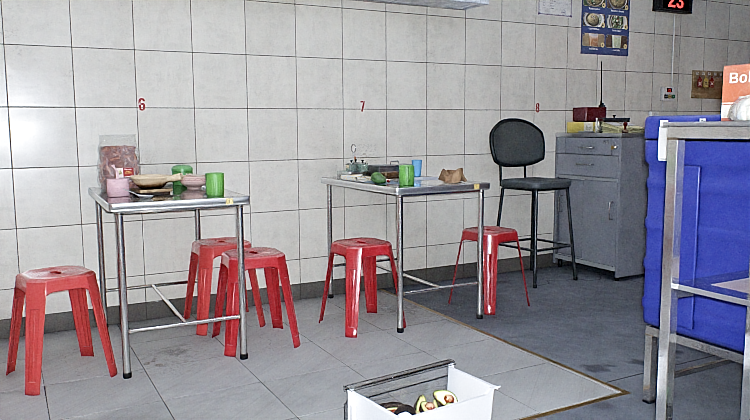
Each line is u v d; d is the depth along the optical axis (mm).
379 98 4354
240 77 3920
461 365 3051
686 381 2840
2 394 2754
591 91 5198
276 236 4119
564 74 5056
